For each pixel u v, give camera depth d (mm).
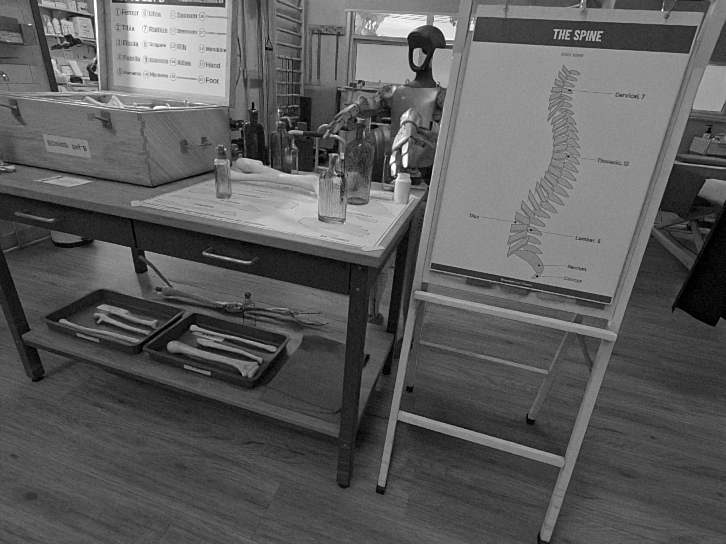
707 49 758
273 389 1247
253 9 4317
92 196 1027
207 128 1310
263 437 1349
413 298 1035
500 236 931
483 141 896
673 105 787
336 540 1066
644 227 856
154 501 1122
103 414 1383
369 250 840
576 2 4566
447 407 1543
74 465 1202
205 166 1338
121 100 1491
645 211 848
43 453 1230
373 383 1314
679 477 1334
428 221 980
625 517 1190
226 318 1590
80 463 1210
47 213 1103
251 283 2325
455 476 1271
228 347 1391
